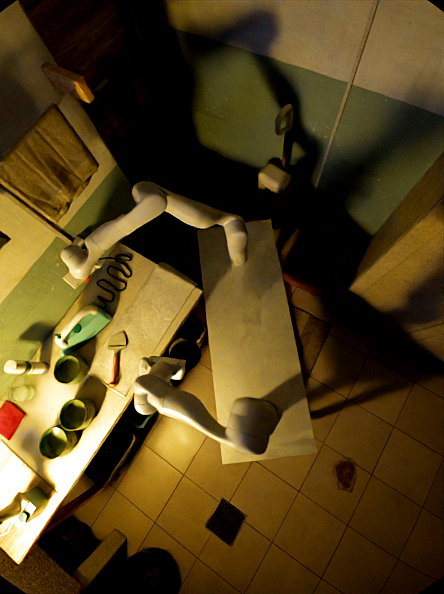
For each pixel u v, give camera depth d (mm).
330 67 1136
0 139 744
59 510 1306
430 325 1476
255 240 1502
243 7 1114
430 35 871
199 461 1858
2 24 610
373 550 1625
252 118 1593
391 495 1699
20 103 741
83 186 902
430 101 1041
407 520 1652
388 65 1018
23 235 941
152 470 1868
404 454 1757
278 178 1677
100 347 1244
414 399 1844
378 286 1436
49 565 1268
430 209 883
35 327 1198
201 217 1022
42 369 1196
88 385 1200
